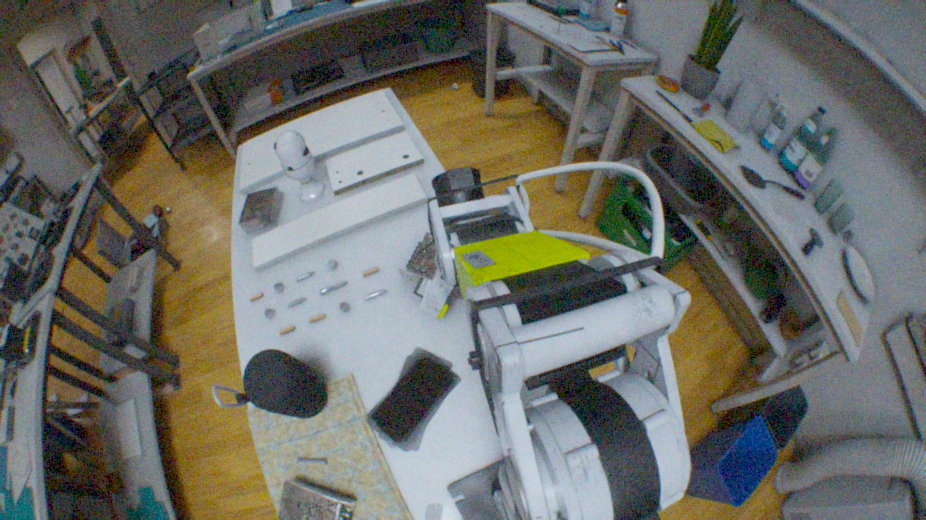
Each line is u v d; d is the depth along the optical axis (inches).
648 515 3.56
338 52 93.27
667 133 50.70
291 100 81.03
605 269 5.10
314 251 22.70
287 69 88.77
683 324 50.30
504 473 8.22
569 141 55.29
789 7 17.64
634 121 57.97
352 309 20.27
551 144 75.51
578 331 4.05
